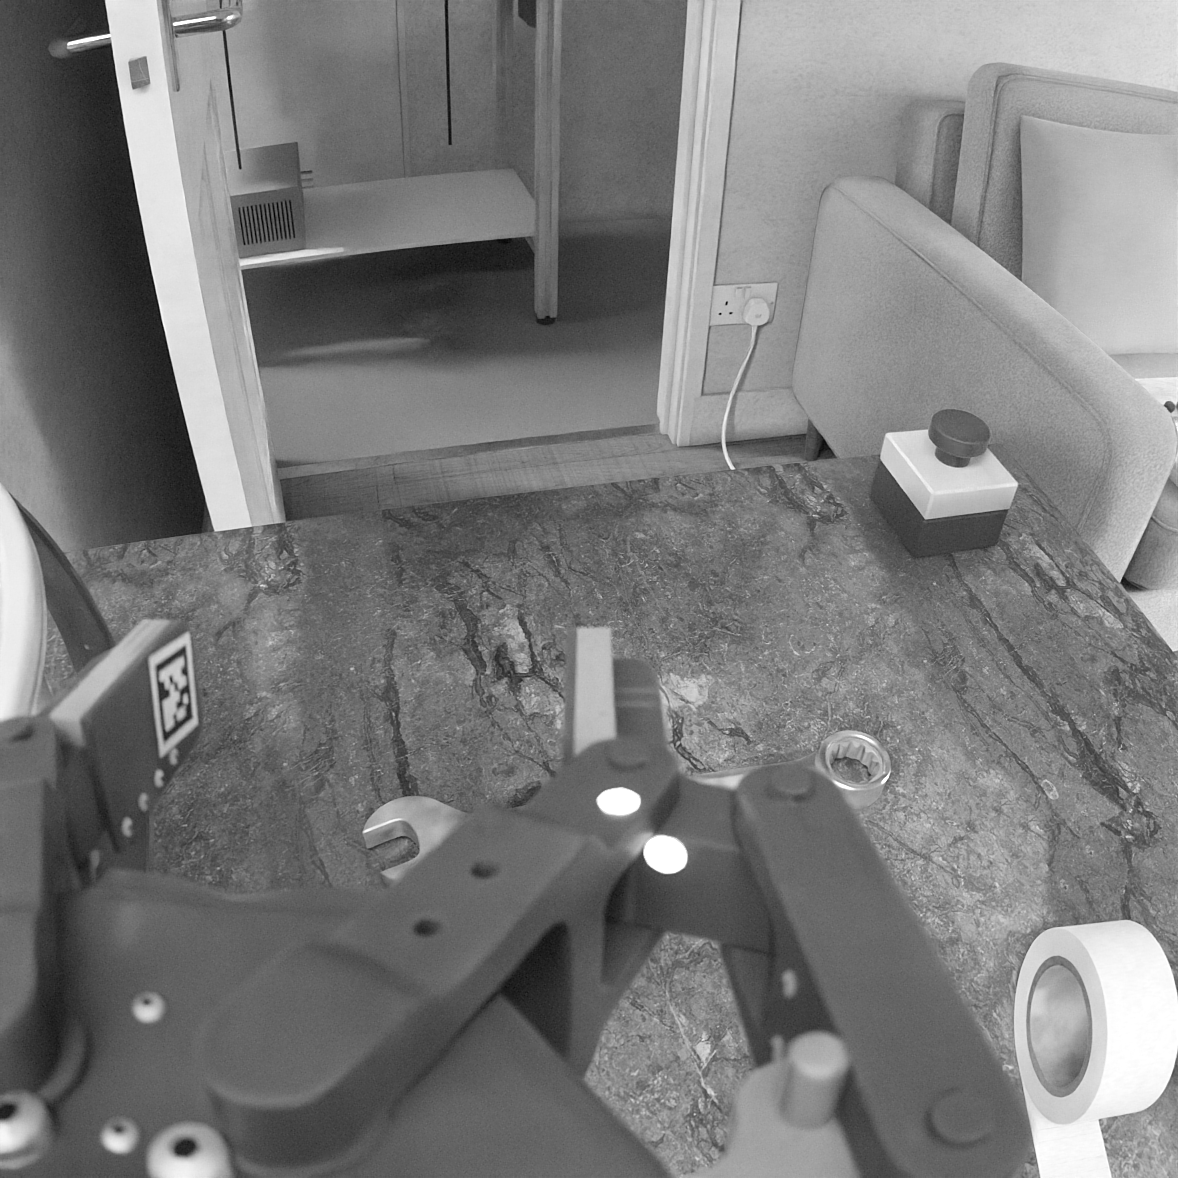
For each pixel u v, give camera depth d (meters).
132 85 0.587
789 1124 0.070
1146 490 1.077
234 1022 0.062
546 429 2.035
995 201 1.430
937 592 0.586
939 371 1.354
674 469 1.943
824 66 1.523
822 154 1.639
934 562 0.608
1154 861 0.436
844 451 1.693
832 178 1.676
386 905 0.079
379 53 2.417
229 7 0.632
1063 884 0.429
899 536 0.622
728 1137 0.343
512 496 0.643
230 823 0.446
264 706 0.502
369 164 2.630
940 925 0.415
